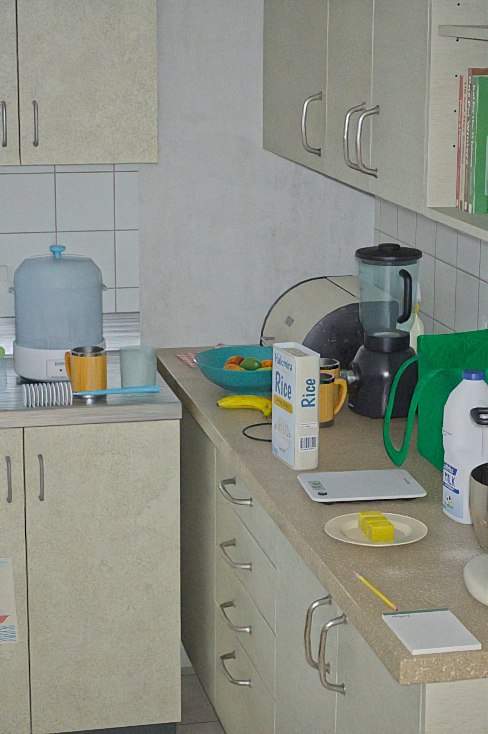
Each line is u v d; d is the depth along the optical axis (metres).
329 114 3.715
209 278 4.421
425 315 4.106
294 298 4.335
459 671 2.409
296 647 3.156
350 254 4.493
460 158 3.051
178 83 4.289
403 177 3.223
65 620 3.907
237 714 3.724
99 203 4.303
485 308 3.701
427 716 2.413
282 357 3.321
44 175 4.256
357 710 2.762
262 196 4.404
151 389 3.883
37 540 3.848
